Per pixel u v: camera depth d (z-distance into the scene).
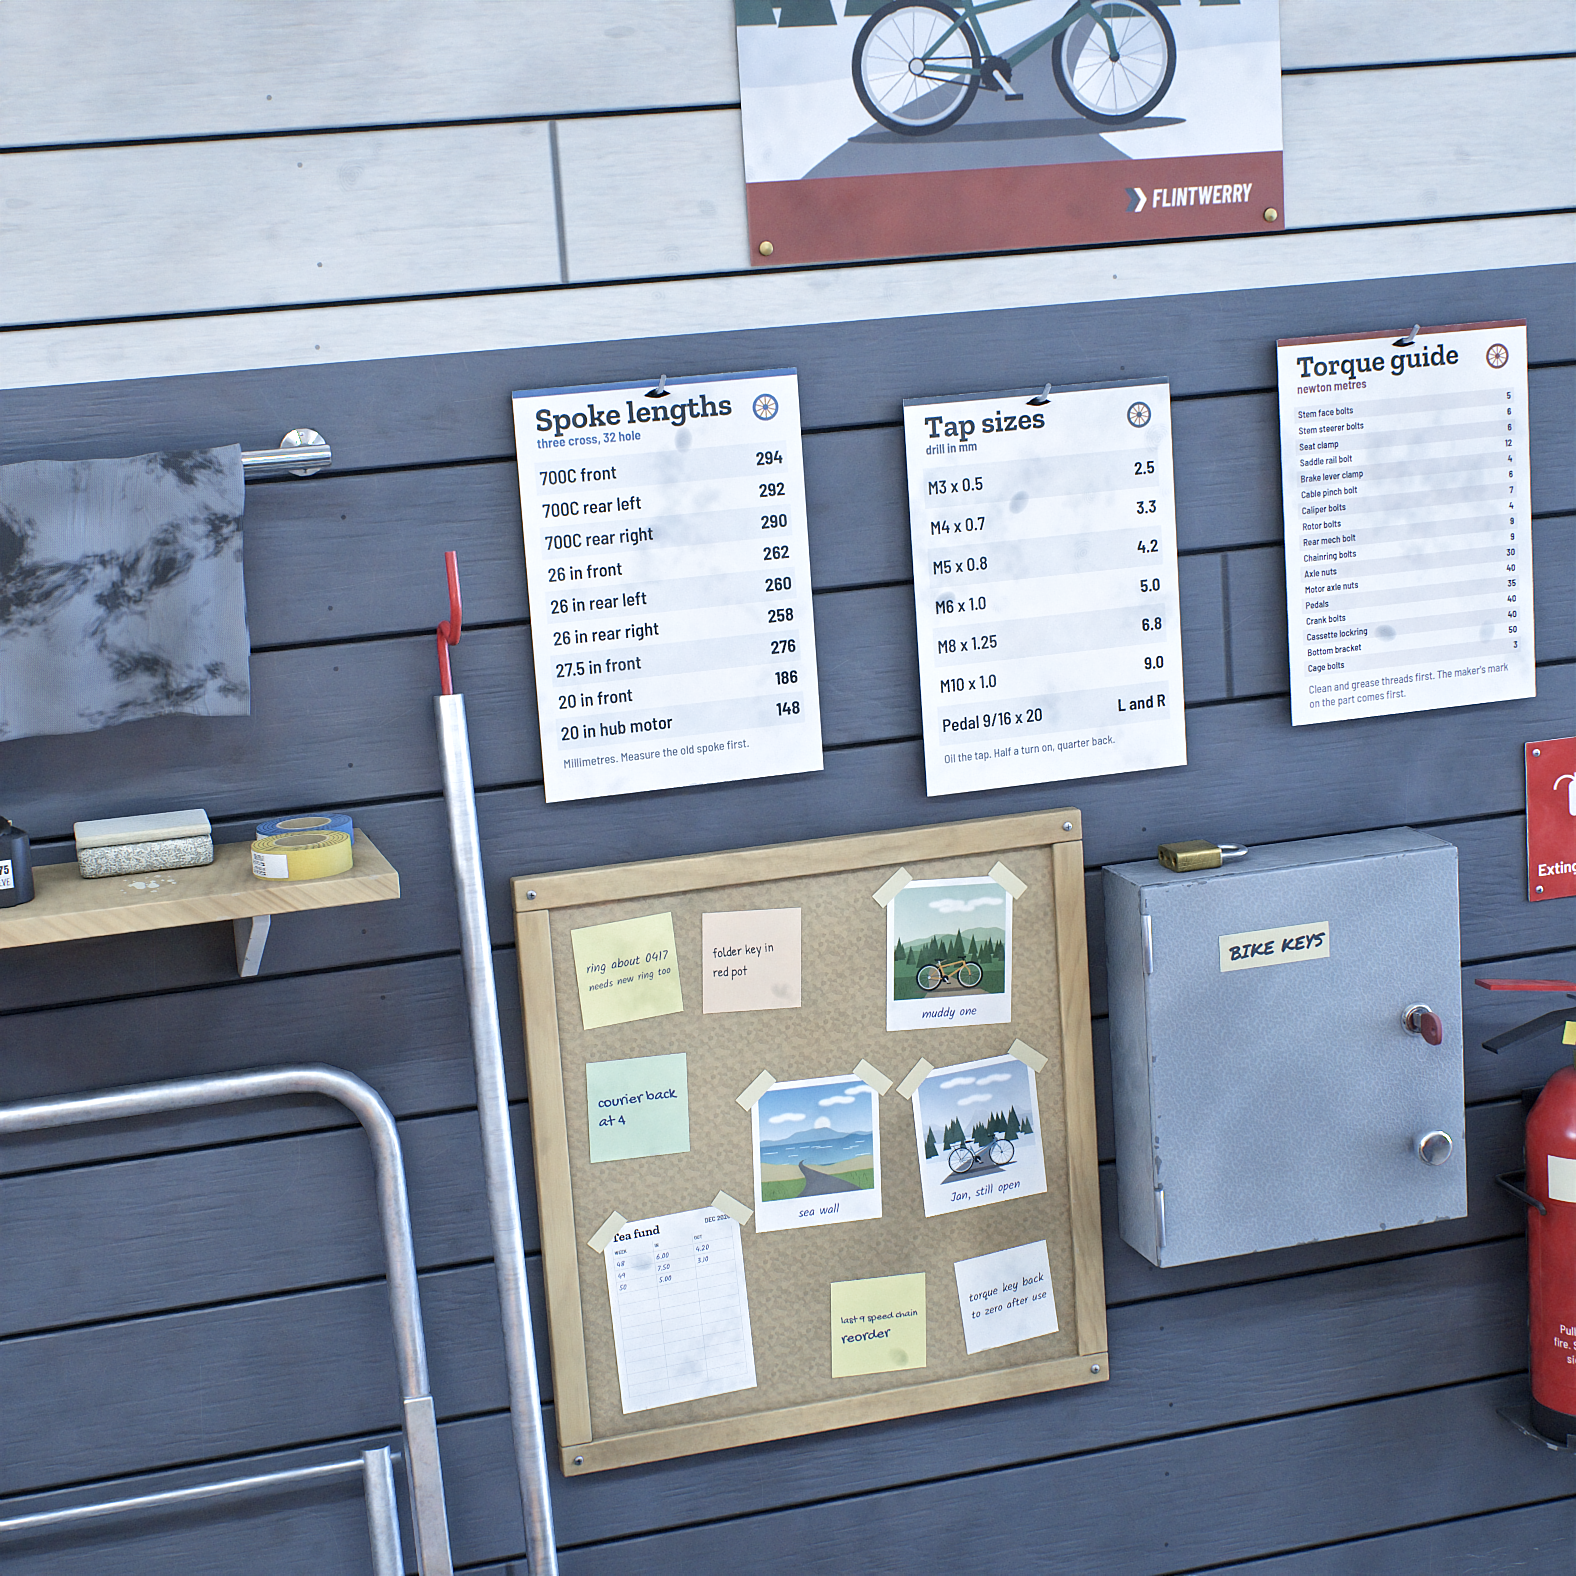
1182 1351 2.519
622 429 2.260
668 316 2.266
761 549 2.303
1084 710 2.395
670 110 2.247
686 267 2.264
